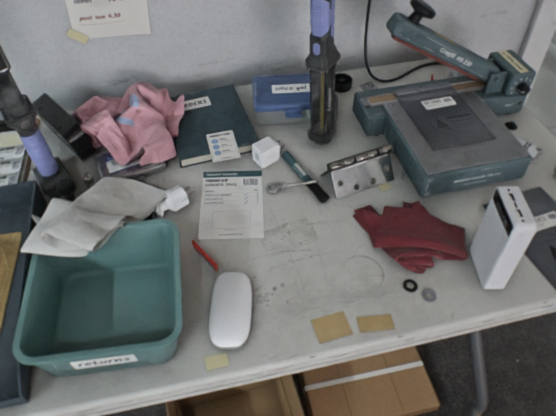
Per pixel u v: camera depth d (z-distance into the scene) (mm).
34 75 1019
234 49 1078
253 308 708
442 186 832
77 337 677
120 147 900
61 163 885
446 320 686
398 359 1335
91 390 628
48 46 985
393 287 727
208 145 930
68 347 667
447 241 762
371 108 945
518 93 967
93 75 1048
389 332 676
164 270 754
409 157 857
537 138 953
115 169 892
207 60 1082
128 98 952
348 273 746
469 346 1400
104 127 895
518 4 1157
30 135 777
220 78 1120
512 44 1233
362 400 1260
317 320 691
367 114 936
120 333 681
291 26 1071
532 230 622
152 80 1086
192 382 635
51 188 838
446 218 817
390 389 1278
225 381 645
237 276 728
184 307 711
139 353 604
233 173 904
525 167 847
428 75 1113
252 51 1091
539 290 716
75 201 746
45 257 700
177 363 652
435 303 706
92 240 661
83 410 618
